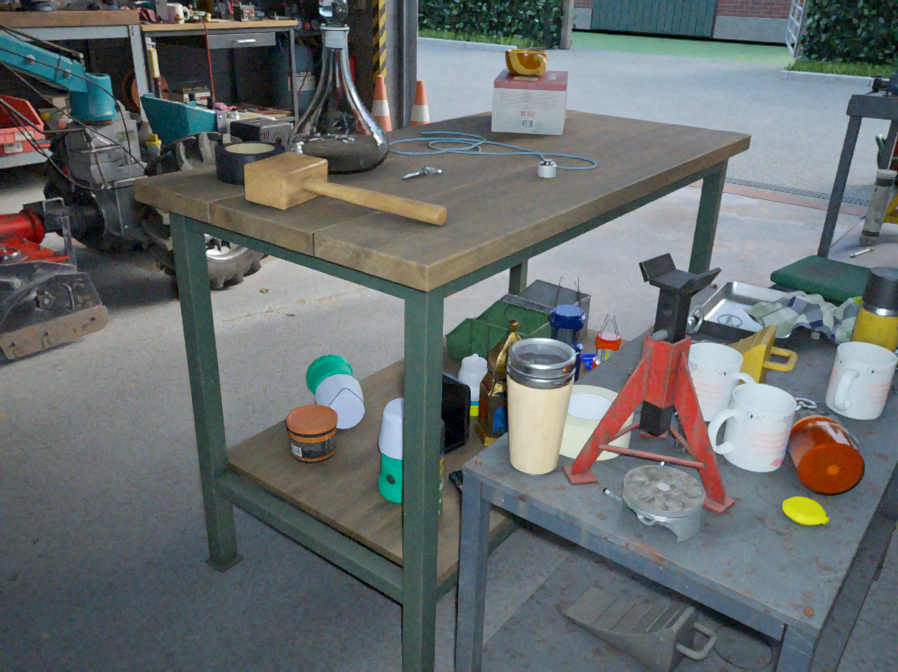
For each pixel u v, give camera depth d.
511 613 1.545
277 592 1.579
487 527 1.127
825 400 1.272
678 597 1.417
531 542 1.737
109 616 1.513
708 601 0.909
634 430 1.178
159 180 1.312
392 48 5.652
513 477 1.059
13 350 2.389
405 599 1.285
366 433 1.671
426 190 1.309
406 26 5.731
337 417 1.572
